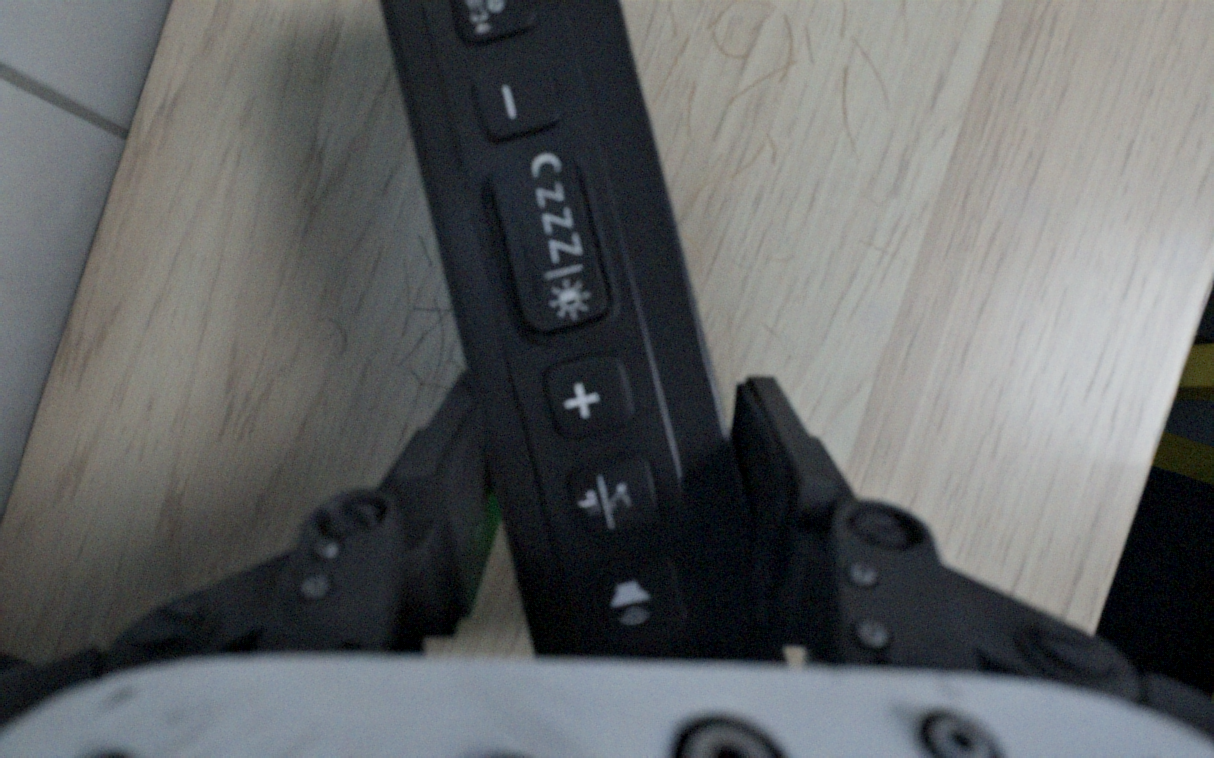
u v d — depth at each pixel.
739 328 0.167
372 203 0.177
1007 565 0.160
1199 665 0.634
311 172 0.178
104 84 0.182
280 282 0.178
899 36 0.166
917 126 0.165
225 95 0.181
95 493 0.182
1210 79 0.159
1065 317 0.161
